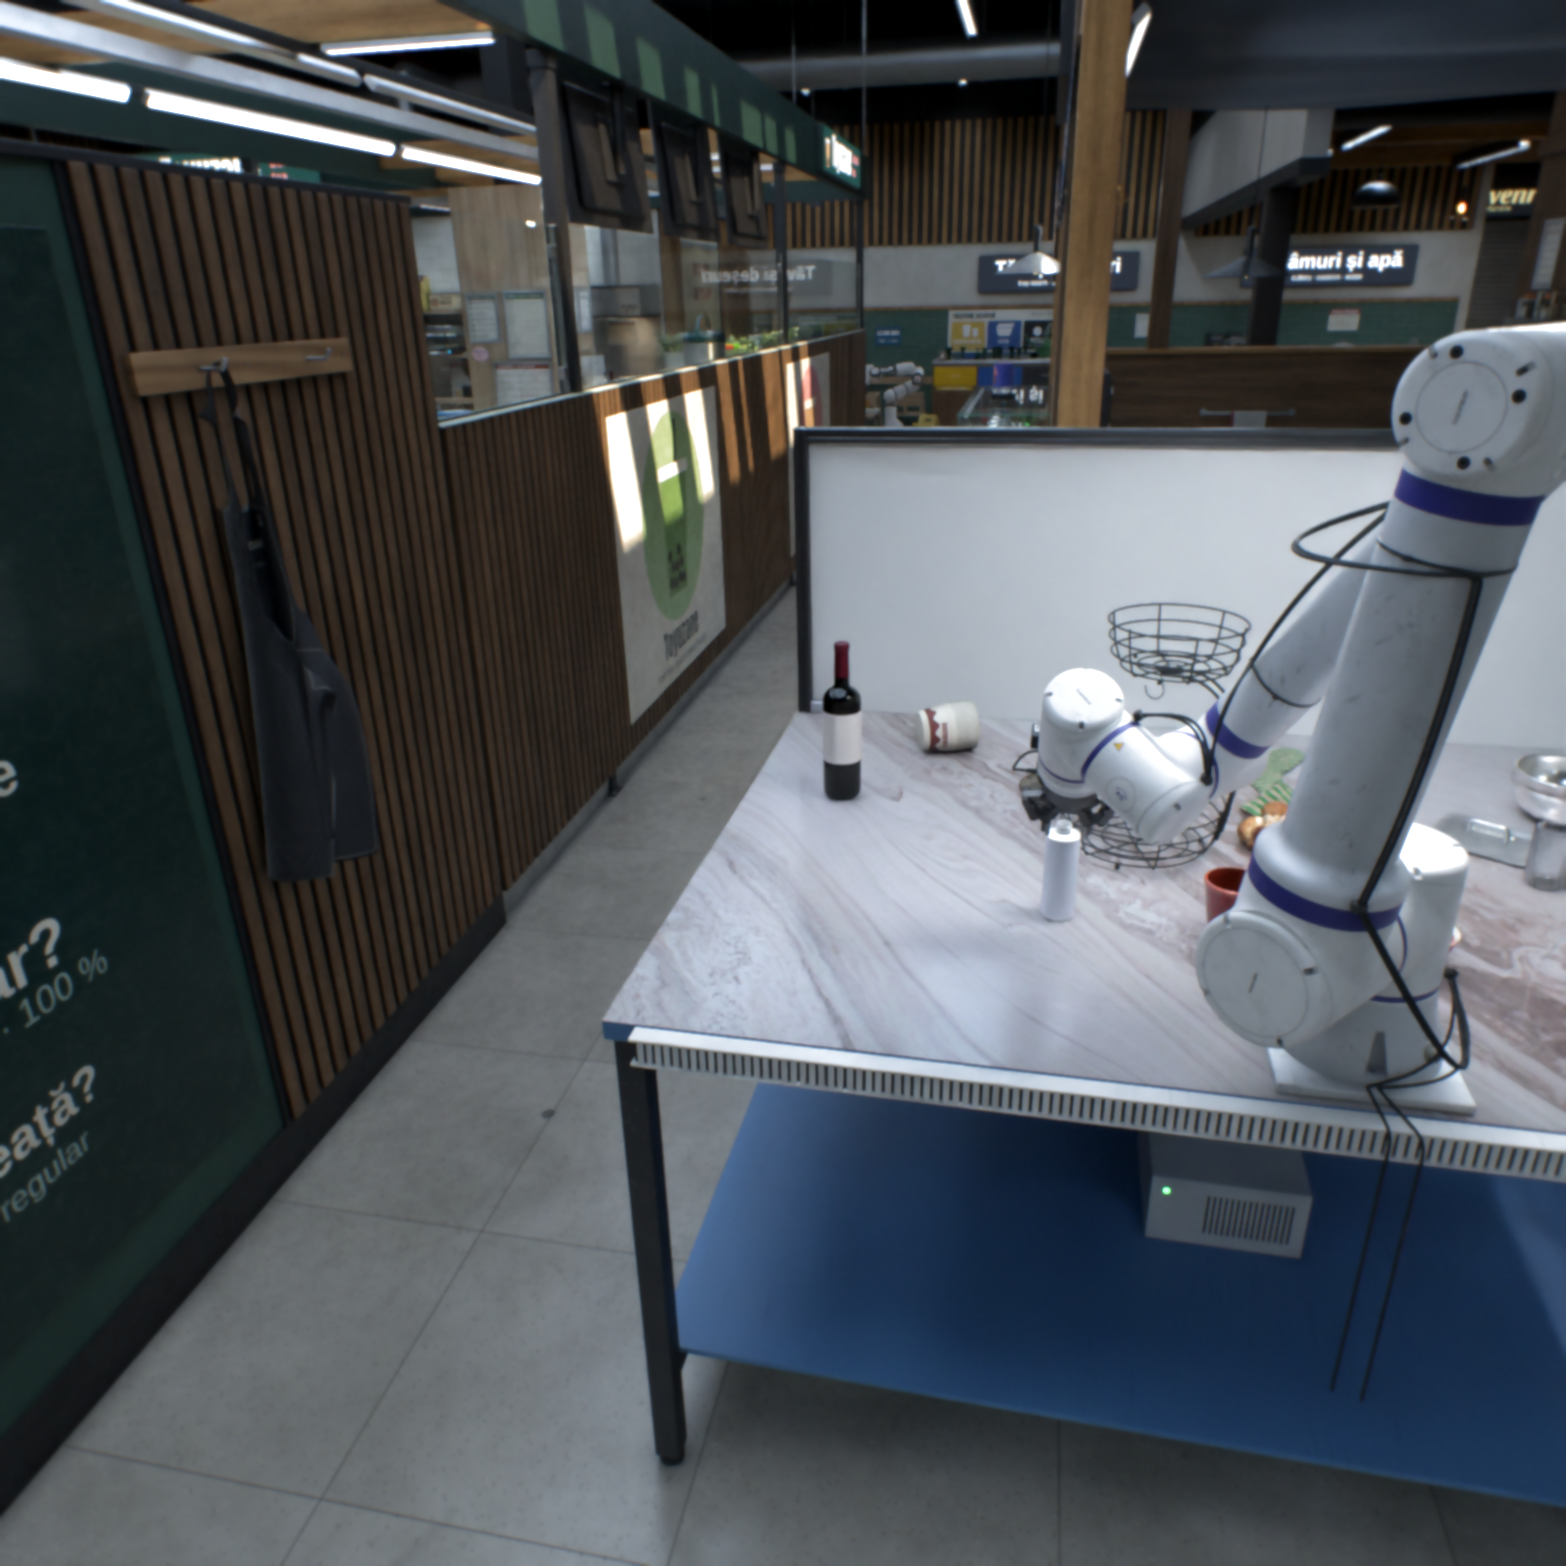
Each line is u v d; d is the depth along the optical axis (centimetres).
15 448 177.7
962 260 1273.2
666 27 453.4
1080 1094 141.3
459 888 328.5
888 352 1325.9
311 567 251.8
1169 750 139.2
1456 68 425.2
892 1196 217.7
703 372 536.4
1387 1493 185.8
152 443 205.6
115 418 196.9
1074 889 177.6
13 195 175.4
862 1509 185.4
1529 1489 162.0
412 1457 195.4
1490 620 103.6
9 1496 188.3
